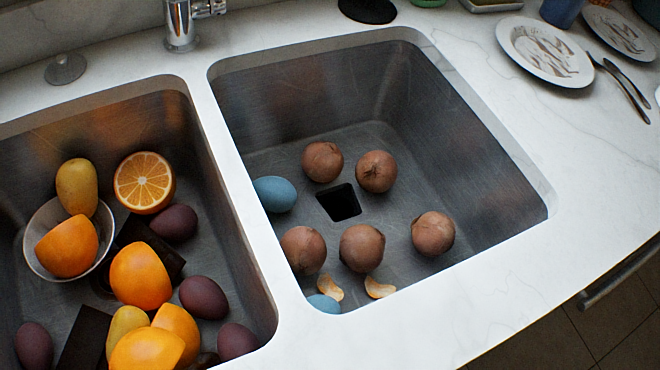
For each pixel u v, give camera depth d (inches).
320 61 28.20
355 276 27.90
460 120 27.90
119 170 25.66
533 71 26.64
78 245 21.67
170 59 23.81
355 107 33.41
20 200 24.51
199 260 27.00
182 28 23.07
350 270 28.09
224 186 20.21
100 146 24.93
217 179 22.44
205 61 24.03
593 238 20.77
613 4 38.17
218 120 21.68
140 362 16.60
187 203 29.14
